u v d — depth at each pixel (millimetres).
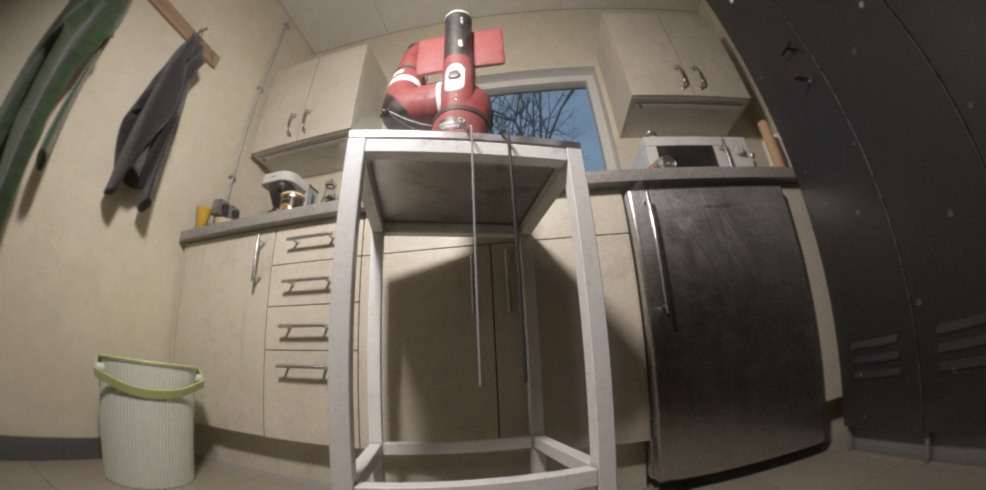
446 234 950
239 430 984
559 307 970
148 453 643
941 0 217
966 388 295
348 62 1713
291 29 1950
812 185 817
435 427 923
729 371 819
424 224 937
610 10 2027
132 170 904
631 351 912
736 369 817
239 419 995
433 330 998
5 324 438
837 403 812
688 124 1592
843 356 712
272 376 1021
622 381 894
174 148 1163
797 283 847
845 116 622
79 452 611
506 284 965
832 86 639
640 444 897
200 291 1153
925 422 392
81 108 684
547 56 1953
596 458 499
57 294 641
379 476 742
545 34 2012
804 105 777
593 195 1045
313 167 1844
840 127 651
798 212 939
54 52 424
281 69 1901
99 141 787
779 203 918
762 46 894
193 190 1292
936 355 390
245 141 1635
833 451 696
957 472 262
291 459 1003
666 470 776
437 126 786
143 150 883
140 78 923
